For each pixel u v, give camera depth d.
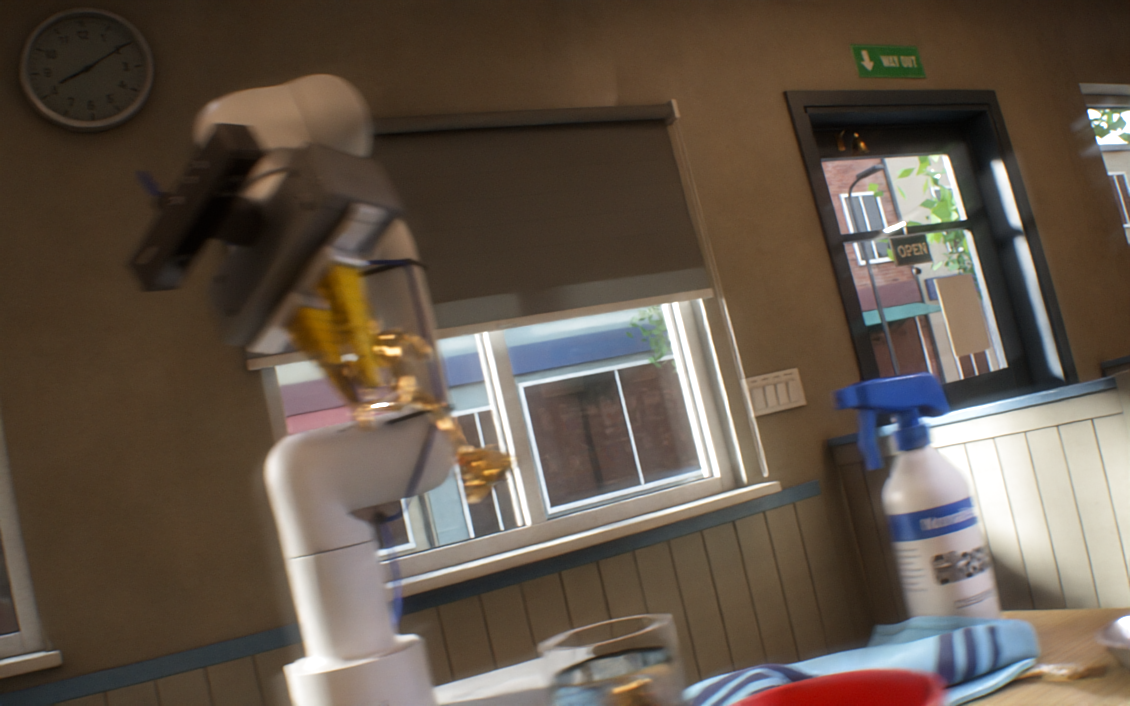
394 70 2.755
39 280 2.237
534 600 2.618
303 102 0.711
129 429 2.266
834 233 3.336
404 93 2.755
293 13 2.655
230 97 0.719
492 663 2.532
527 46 2.965
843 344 3.273
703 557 2.869
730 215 3.171
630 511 2.859
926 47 3.788
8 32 2.303
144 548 2.228
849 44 3.585
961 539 0.765
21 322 2.201
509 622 2.575
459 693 1.032
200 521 2.296
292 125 0.707
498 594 2.578
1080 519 2.403
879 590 3.052
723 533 2.915
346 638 0.883
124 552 2.206
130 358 2.298
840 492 3.145
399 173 2.685
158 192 0.653
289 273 0.659
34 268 2.236
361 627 0.889
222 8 2.567
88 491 2.197
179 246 0.634
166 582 2.234
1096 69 4.329
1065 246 3.929
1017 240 3.846
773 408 3.082
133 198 2.372
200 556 2.280
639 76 3.126
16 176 2.254
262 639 2.297
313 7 2.684
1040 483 2.493
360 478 0.912
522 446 2.754
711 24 3.307
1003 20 4.069
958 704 0.668
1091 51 4.344
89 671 2.117
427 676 0.910
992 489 2.630
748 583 2.920
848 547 3.116
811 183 3.343
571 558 2.687
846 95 3.504
